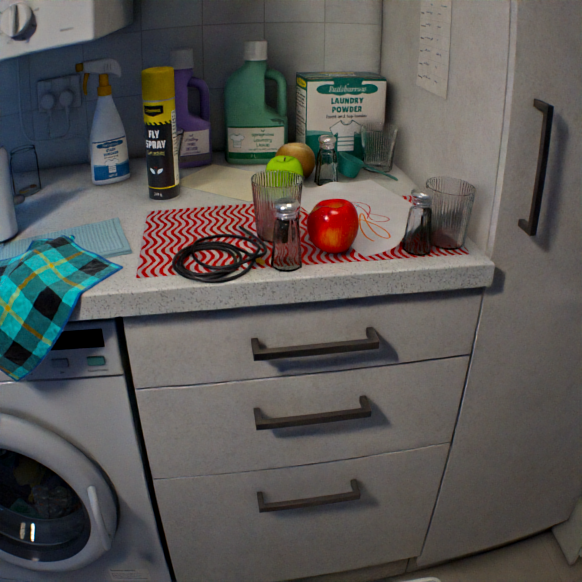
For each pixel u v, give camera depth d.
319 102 1.173
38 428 0.885
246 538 1.076
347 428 0.972
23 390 0.863
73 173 1.224
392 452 1.024
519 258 0.866
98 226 0.939
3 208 0.874
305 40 1.240
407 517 1.131
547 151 0.739
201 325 0.826
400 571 1.326
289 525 1.075
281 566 1.143
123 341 0.904
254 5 1.182
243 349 0.858
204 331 0.832
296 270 0.807
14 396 0.866
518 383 1.001
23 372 0.785
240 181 1.137
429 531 1.175
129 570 1.127
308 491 1.034
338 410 0.948
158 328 0.817
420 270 0.818
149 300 0.767
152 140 0.987
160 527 1.123
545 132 0.724
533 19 0.678
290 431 0.953
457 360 0.943
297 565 1.150
